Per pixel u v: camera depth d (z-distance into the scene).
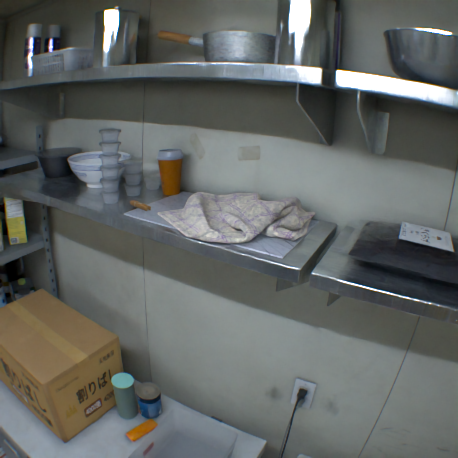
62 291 1.634
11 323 1.146
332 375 1.051
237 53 0.733
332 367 1.043
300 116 0.897
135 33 0.831
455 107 0.469
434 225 0.804
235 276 1.121
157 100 1.086
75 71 0.815
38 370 0.958
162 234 0.808
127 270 1.349
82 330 1.185
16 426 1.018
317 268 0.680
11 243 1.411
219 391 1.301
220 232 0.768
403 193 0.824
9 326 1.128
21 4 1.190
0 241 1.329
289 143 0.931
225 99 0.981
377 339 0.951
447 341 0.848
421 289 0.612
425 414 0.925
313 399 1.109
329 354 1.037
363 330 0.965
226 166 1.035
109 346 1.150
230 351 1.216
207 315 1.218
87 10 1.128
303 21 0.604
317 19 0.602
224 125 1.004
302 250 0.754
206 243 0.759
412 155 0.789
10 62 1.434
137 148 1.172
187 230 0.797
